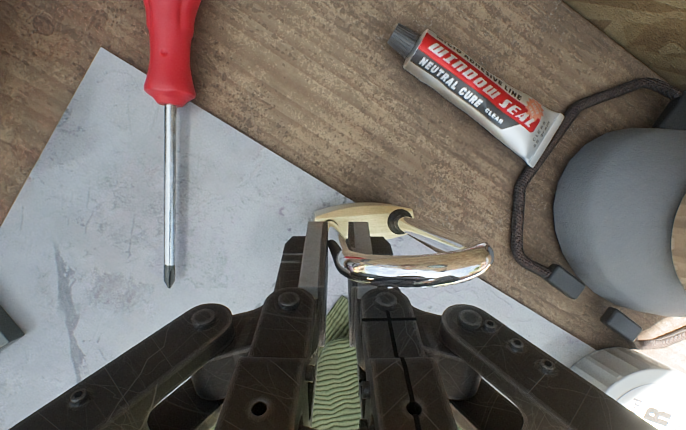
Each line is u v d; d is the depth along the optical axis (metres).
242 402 0.060
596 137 0.237
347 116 0.221
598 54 0.231
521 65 0.227
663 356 0.259
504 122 0.214
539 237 0.241
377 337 0.078
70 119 0.203
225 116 0.214
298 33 0.213
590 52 0.230
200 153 0.211
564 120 0.227
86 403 0.065
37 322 0.213
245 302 0.223
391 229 0.183
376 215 0.183
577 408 0.065
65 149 0.204
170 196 0.199
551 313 0.247
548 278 0.224
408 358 0.069
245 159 0.214
